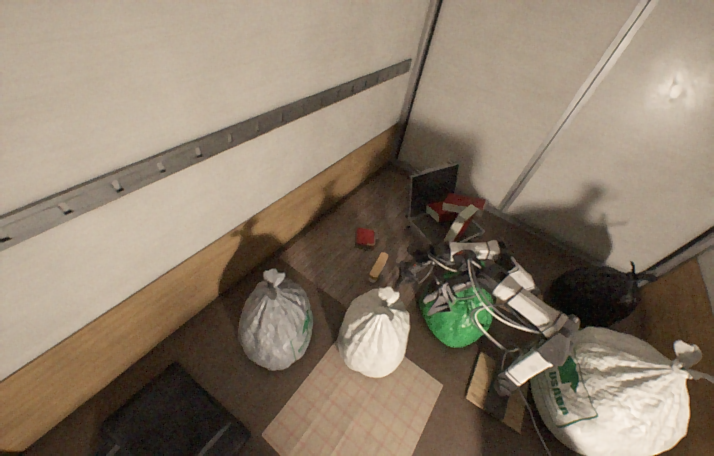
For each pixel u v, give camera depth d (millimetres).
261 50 740
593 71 1175
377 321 881
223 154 811
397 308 953
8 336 580
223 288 1137
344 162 1447
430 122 1727
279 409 899
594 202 1440
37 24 406
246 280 1204
